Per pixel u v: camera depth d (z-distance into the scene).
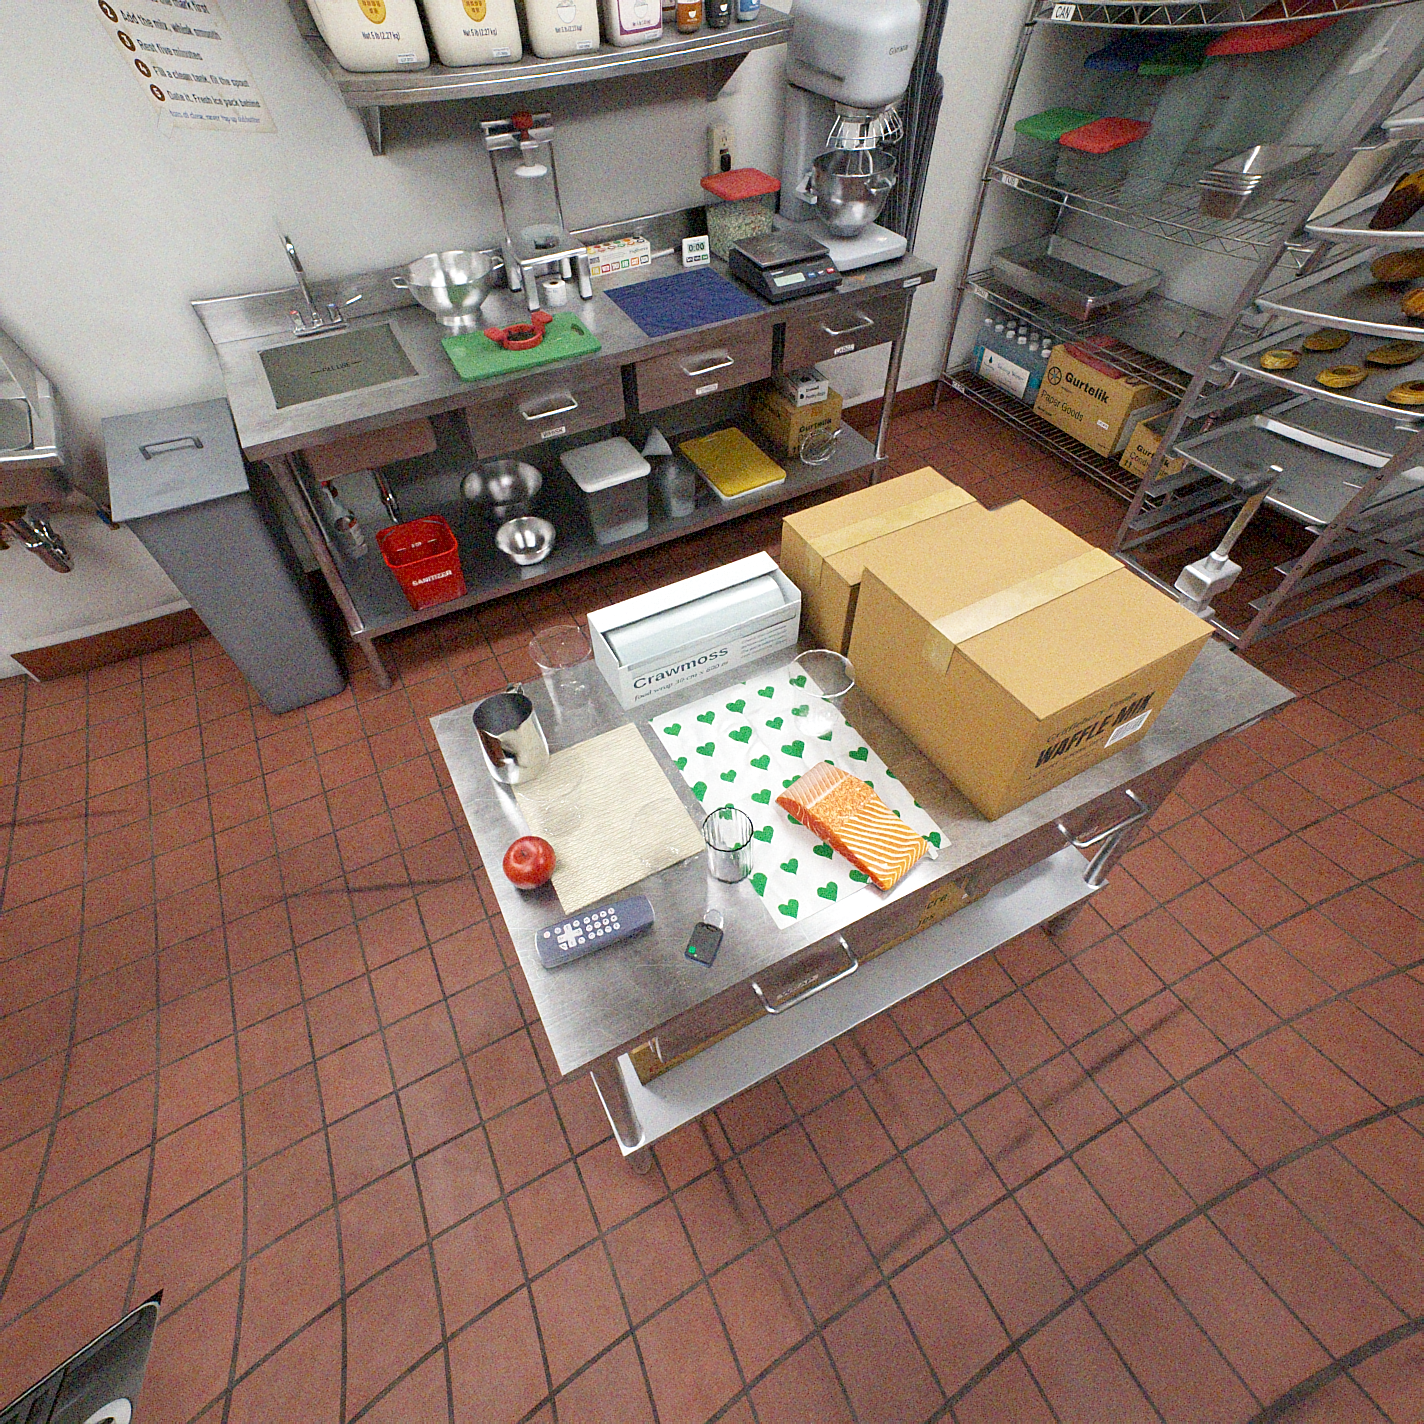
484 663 2.606
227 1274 1.558
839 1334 1.451
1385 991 1.839
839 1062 1.748
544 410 2.110
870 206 2.294
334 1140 1.680
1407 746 2.269
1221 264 2.779
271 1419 1.448
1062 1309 1.477
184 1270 1.572
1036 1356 1.443
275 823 2.214
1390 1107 1.701
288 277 2.163
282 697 2.441
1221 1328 1.484
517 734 1.093
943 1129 1.655
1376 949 1.898
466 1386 1.435
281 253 2.125
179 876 2.113
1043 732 0.959
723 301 2.262
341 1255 1.555
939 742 1.130
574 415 2.160
